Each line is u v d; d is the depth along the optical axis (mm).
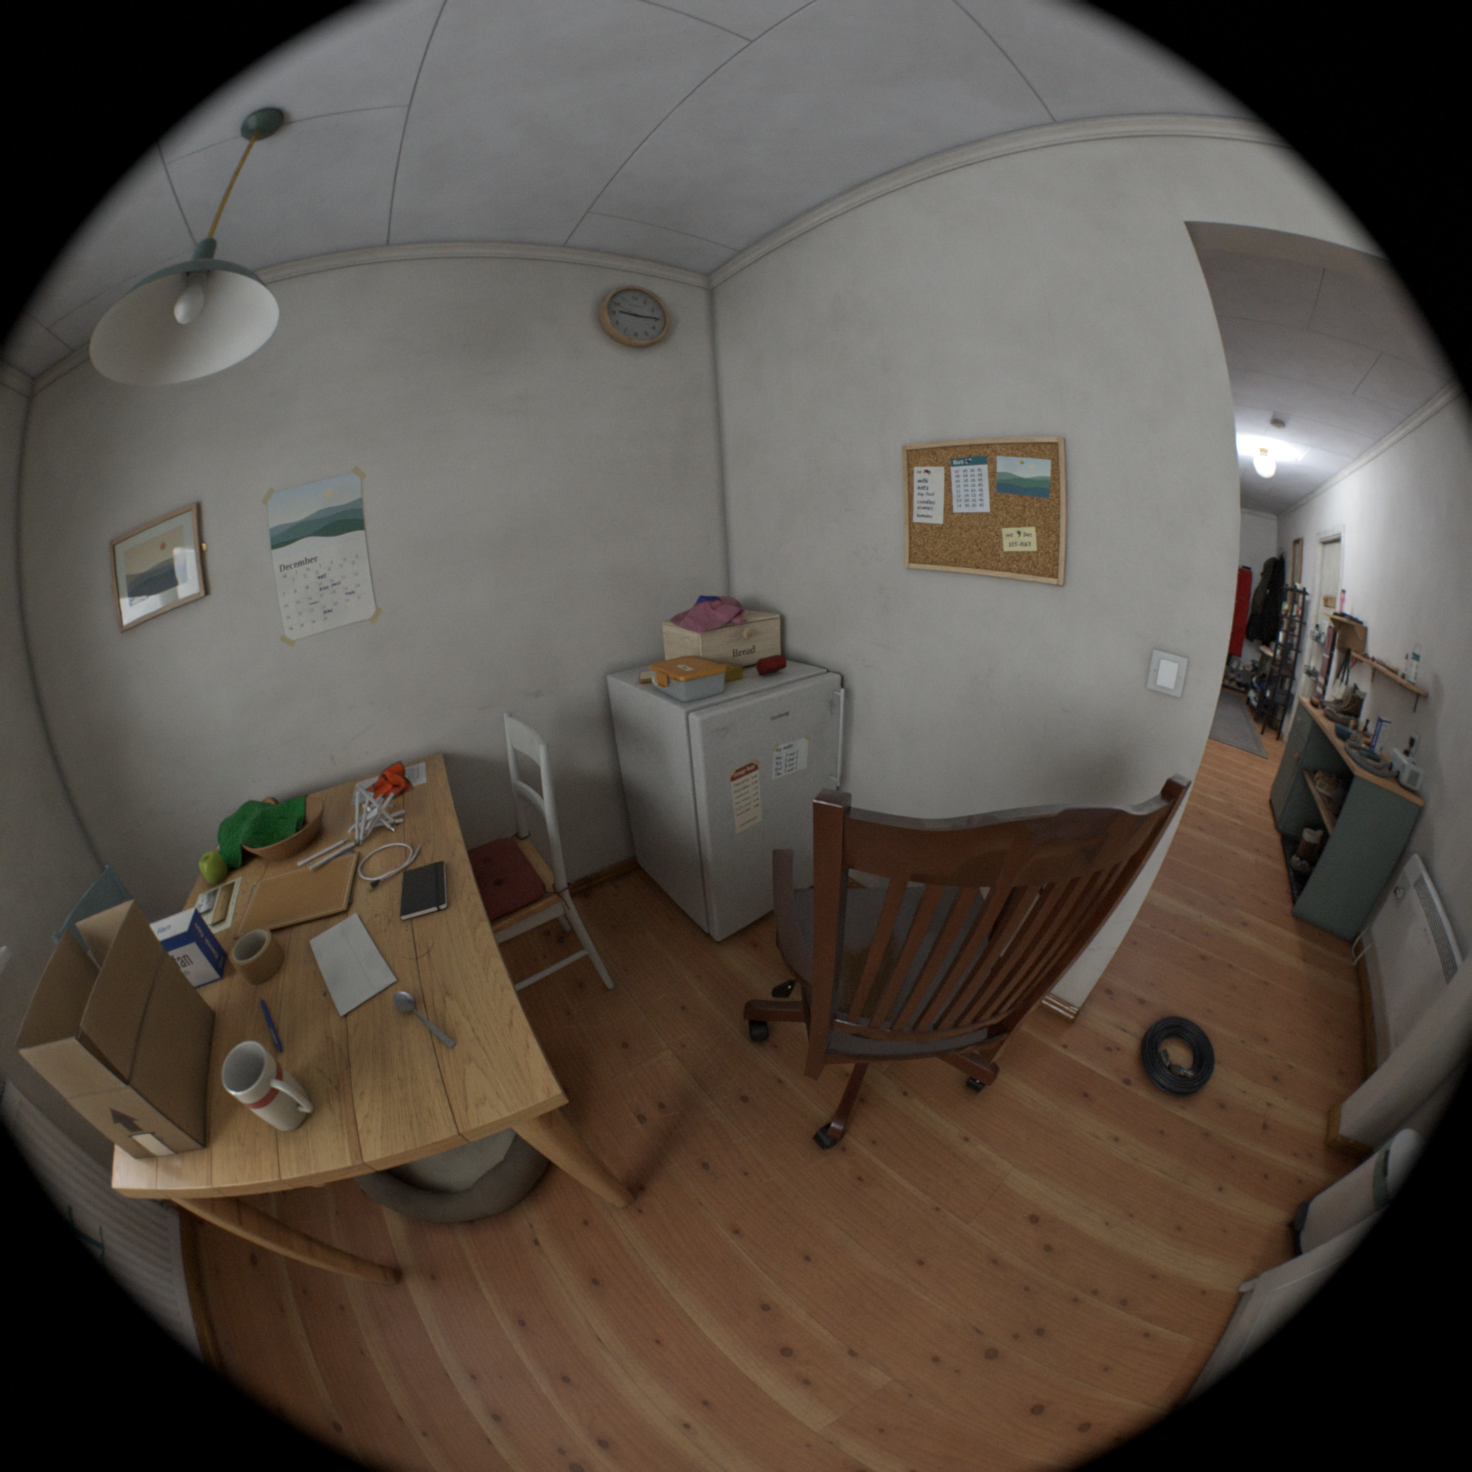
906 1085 929
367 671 1108
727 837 1326
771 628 1543
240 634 822
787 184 689
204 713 786
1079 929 492
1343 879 632
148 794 668
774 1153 803
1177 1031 757
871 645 1334
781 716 1316
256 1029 353
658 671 1289
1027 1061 896
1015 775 1049
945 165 469
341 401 796
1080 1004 946
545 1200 660
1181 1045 716
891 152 486
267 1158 193
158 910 693
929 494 1012
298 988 448
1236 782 1872
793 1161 777
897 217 677
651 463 1451
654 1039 1142
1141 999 931
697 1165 781
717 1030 1168
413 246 662
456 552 1176
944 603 1095
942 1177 663
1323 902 718
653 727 1369
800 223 875
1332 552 1232
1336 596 1248
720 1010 1236
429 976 526
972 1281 388
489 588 1272
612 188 670
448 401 993
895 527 1139
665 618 1676
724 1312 422
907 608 1194
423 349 876
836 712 1466
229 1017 349
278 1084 245
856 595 1324
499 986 526
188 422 487
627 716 1514
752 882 1458
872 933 979
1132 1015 894
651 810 1572
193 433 516
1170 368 422
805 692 1350
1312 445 819
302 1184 197
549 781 1030
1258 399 854
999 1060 927
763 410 1359
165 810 718
